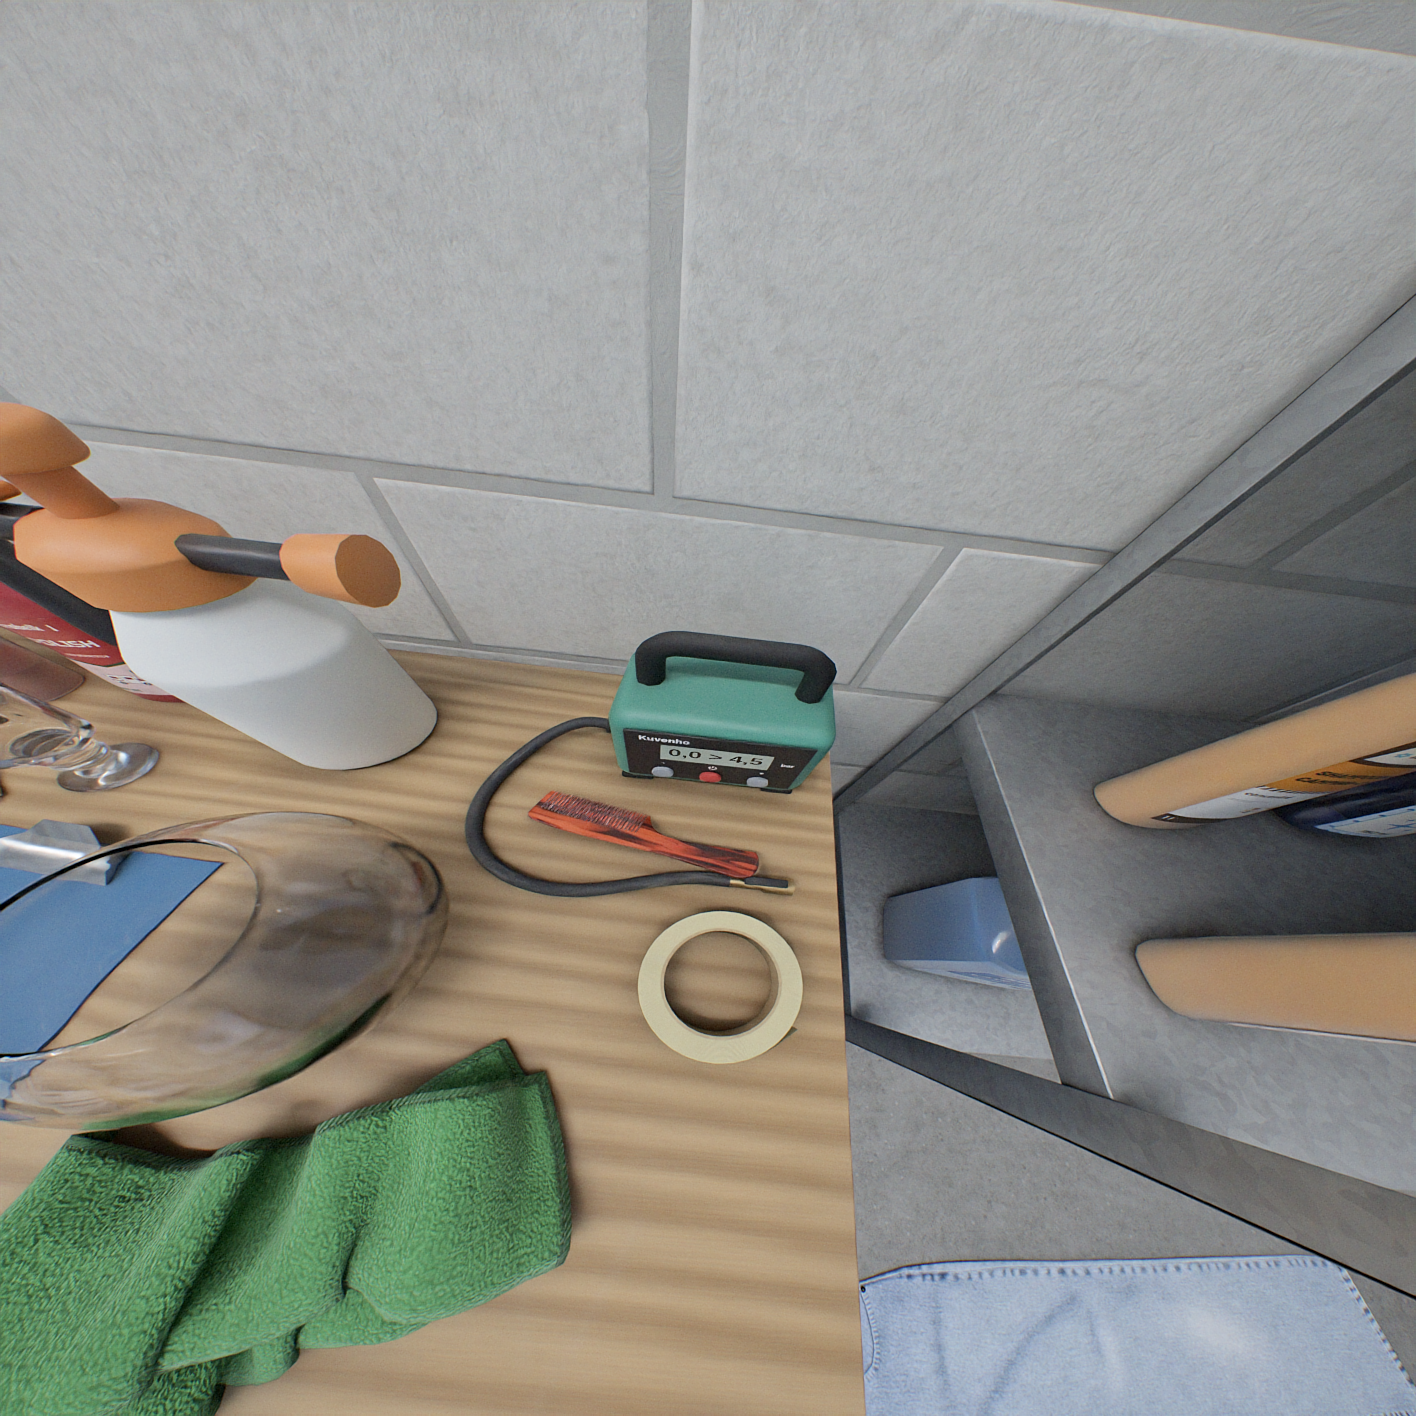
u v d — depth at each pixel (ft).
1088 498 0.982
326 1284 0.610
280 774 1.272
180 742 1.311
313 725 1.068
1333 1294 2.645
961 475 0.962
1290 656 1.362
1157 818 1.164
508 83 0.572
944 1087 3.143
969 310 0.725
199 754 1.291
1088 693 1.615
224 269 0.762
